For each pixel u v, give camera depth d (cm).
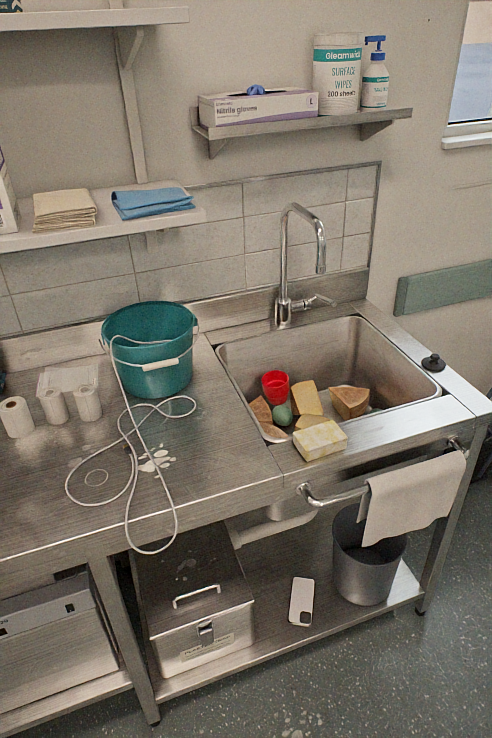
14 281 119.9
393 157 136.6
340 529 156.3
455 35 124.4
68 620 108.8
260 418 140.2
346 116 110.3
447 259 162.9
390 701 144.5
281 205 133.0
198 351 135.5
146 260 128.3
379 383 145.3
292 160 127.3
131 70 103.4
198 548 144.6
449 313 176.7
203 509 95.5
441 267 163.9
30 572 91.2
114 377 126.9
